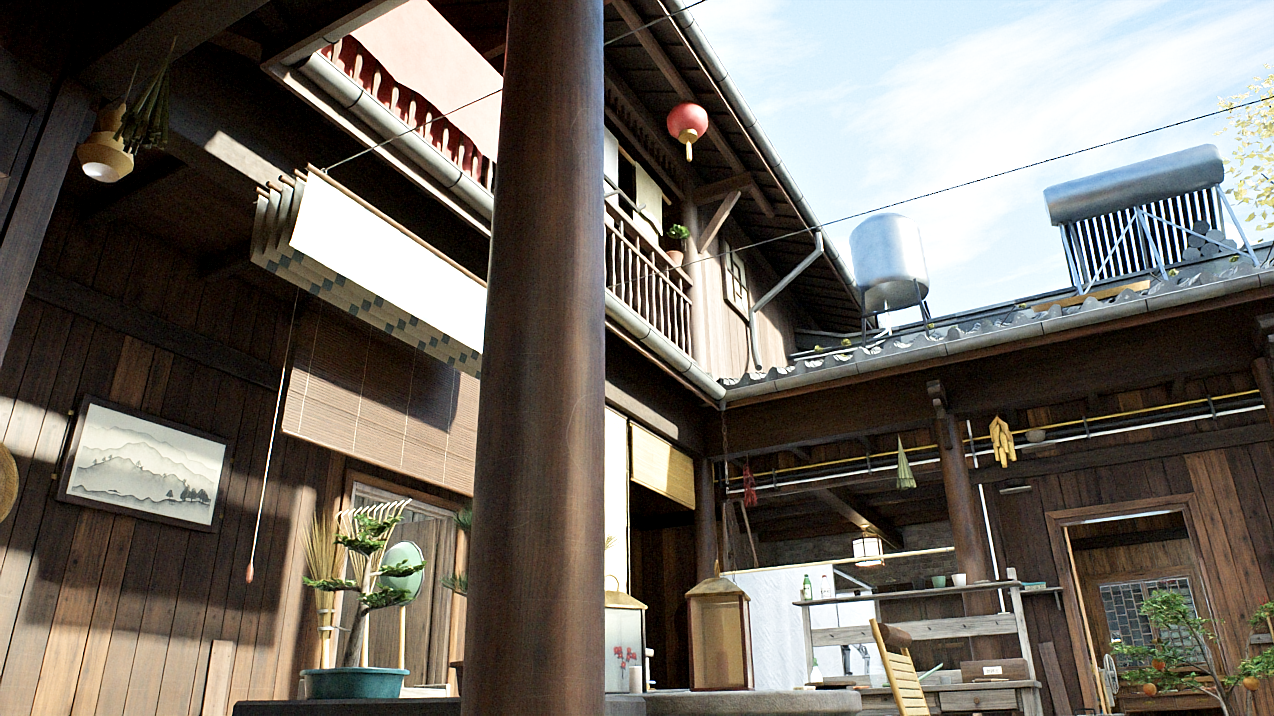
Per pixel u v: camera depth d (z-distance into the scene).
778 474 7.682
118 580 3.620
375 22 4.025
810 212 8.011
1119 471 6.274
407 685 5.346
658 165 7.196
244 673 4.069
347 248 2.993
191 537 3.982
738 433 6.515
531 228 1.208
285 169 3.291
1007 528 6.531
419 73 4.257
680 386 6.431
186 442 4.030
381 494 5.178
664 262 6.855
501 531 1.026
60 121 2.541
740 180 7.472
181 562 3.908
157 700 3.652
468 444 4.062
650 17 5.927
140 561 3.729
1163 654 4.224
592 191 1.281
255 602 4.217
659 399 6.029
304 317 3.305
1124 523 9.615
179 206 3.923
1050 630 6.119
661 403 6.045
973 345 5.423
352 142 3.696
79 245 3.788
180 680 3.769
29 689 3.200
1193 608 8.988
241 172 3.092
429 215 4.072
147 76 2.612
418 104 4.397
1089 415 6.527
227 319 4.444
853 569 11.015
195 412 4.152
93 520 3.582
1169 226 8.382
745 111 6.652
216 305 4.399
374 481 5.125
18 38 2.469
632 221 6.360
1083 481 6.377
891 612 10.583
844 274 9.081
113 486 3.658
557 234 1.205
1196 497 5.952
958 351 5.484
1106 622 9.358
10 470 3.283
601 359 1.188
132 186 3.649
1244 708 5.345
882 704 4.730
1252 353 4.938
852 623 7.694
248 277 4.566
